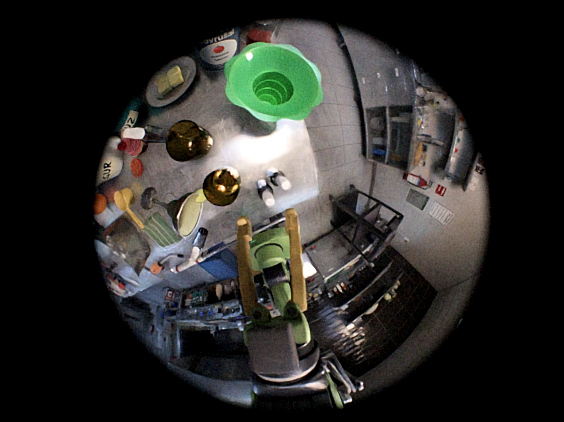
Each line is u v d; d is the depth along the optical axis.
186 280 1.396
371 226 0.975
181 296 1.437
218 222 0.284
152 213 0.155
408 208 1.227
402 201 1.315
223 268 1.174
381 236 0.850
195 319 0.915
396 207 1.494
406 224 1.353
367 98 0.604
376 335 0.736
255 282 1.603
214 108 0.121
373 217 1.298
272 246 0.612
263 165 0.251
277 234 0.641
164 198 0.164
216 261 1.060
